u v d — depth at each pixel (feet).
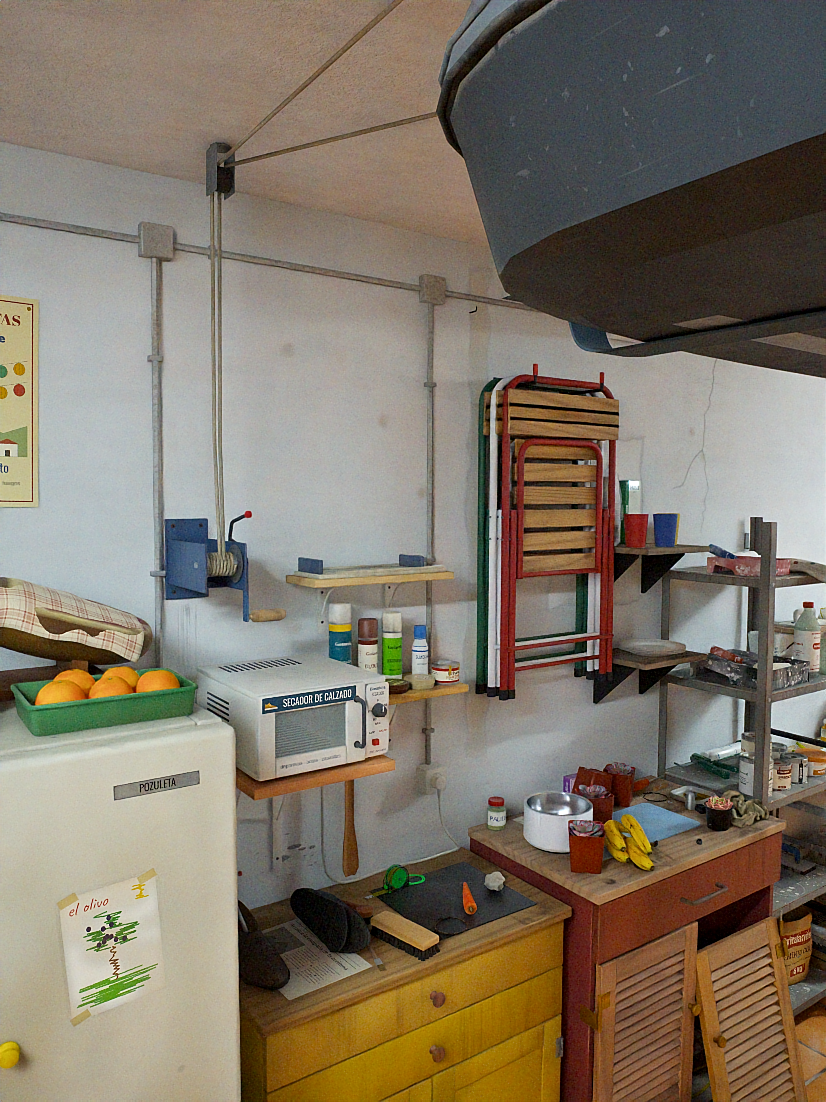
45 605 4.869
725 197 1.345
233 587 5.805
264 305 6.434
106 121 5.059
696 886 7.199
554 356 8.207
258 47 4.216
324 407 6.778
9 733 4.139
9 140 5.325
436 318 7.371
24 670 5.254
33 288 5.487
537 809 7.619
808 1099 8.012
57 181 5.535
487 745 7.960
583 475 8.009
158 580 6.015
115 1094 4.028
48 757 3.799
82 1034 3.925
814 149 1.178
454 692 6.800
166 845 4.121
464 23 1.657
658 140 1.354
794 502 10.770
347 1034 5.484
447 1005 5.965
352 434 6.941
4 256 5.377
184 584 5.800
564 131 1.505
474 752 7.872
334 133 5.238
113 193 5.747
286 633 6.684
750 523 10.082
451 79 1.734
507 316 7.837
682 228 1.467
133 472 5.927
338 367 6.833
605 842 7.239
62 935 3.851
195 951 4.234
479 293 7.631
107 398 5.798
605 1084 6.638
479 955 6.116
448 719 7.673
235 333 6.311
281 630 6.657
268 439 6.511
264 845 6.663
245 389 6.380
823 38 1.106
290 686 5.498
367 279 6.890
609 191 1.462
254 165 5.755
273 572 6.592
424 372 7.326
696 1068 8.045
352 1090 5.529
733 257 1.576
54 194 5.529
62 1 3.801
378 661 7.201
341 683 5.630
